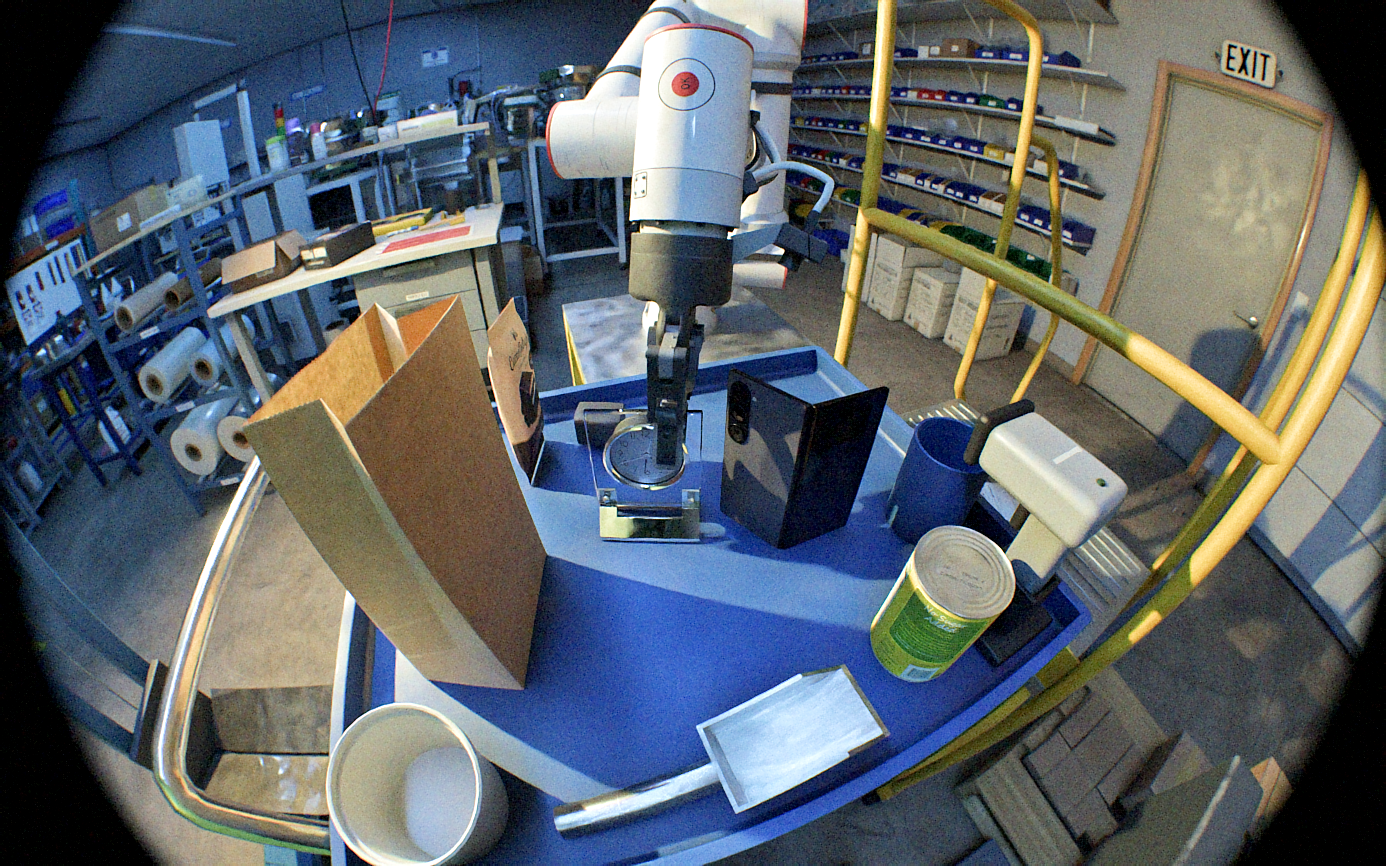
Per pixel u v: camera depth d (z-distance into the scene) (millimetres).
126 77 1320
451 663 272
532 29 4418
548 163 5163
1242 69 742
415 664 260
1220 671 780
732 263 308
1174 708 757
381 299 1274
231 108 3193
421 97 4209
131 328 837
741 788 229
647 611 344
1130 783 570
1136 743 650
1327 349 110
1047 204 2255
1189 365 1629
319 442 166
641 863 173
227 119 3240
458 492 228
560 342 2599
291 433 154
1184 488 1551
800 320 2893
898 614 276
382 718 197
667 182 267
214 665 827
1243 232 1138
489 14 4096
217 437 1292
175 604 938
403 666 281
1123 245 1823
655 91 252
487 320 1483
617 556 388
